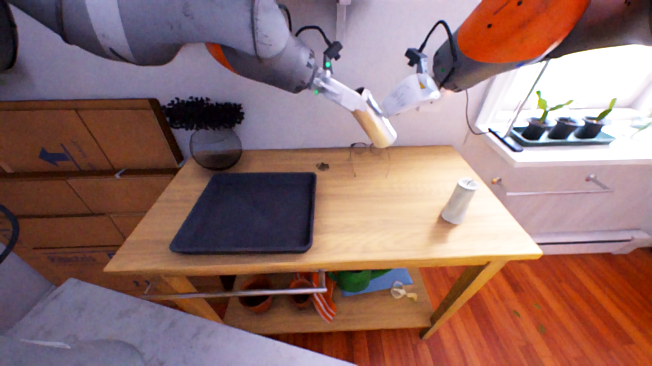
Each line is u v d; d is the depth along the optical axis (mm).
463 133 849
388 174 726
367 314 964
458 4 592
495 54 349
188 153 859
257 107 752
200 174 730
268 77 439
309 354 378
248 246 521
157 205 626
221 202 628
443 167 754
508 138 715
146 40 336
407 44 648
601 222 1258
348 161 782
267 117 777
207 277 1062
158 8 318
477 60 367
